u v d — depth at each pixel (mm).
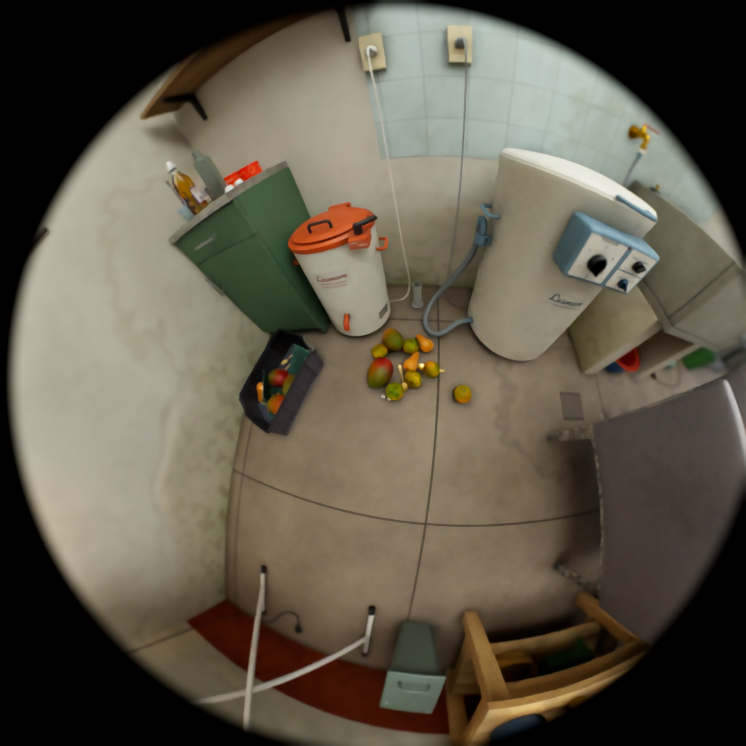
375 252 656
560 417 721
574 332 825
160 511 404
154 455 440
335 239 511
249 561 645
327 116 317
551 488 612
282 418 843
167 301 479
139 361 397
